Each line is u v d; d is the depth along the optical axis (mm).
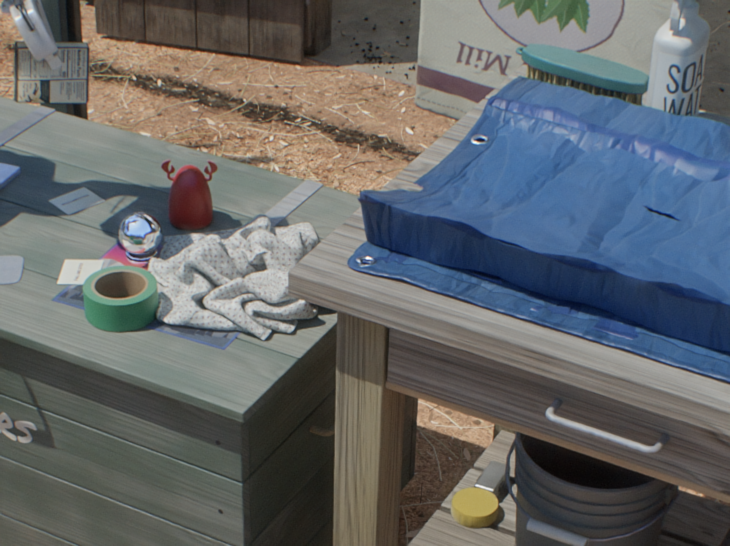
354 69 4543
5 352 2571
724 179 2252
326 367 2609
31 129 3004
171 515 2594
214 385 2405
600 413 2063
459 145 2338
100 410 2538
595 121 2345
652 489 2427
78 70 2505
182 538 2612
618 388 1981
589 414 2072
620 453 2083
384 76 4513
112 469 2601
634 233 2163
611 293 2019
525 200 2223
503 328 2039
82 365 2463
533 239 2072
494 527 2703
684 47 2327
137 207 2792
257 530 2576
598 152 2308
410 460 3079
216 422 2430
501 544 2660
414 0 4925
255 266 2609
